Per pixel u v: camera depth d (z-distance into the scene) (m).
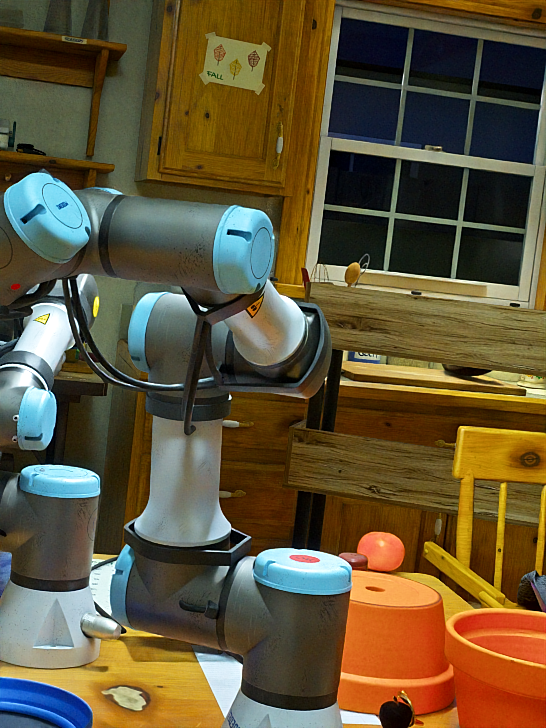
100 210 0.967
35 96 3.702
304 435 2.945
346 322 2.906
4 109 3.688
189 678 1.456
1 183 3.691
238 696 1.197
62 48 3.603
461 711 1.364
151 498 1.209
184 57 3.452
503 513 2.236
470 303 2.838
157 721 1.317
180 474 1.184
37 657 1.430
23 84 3.692
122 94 3.753
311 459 2.944
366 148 4.001
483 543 3.470
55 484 1.433
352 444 2.919
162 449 1.186
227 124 3.504
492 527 3.470
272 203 3.881
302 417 3.317
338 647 1.178
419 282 4.085
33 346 1.390
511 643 1.463
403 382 3.387
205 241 0.931
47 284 0.944
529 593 1.916
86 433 3.839
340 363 3.130
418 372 3.598
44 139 3.721
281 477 3.322
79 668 1.447
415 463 2.887
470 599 3.480
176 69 3.451
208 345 1.036
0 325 1.485
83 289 1.472
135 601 1.211
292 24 3.503
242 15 3.481
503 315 2.822
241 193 3.852
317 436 2.938
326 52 3.853
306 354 1.115
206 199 3.838
